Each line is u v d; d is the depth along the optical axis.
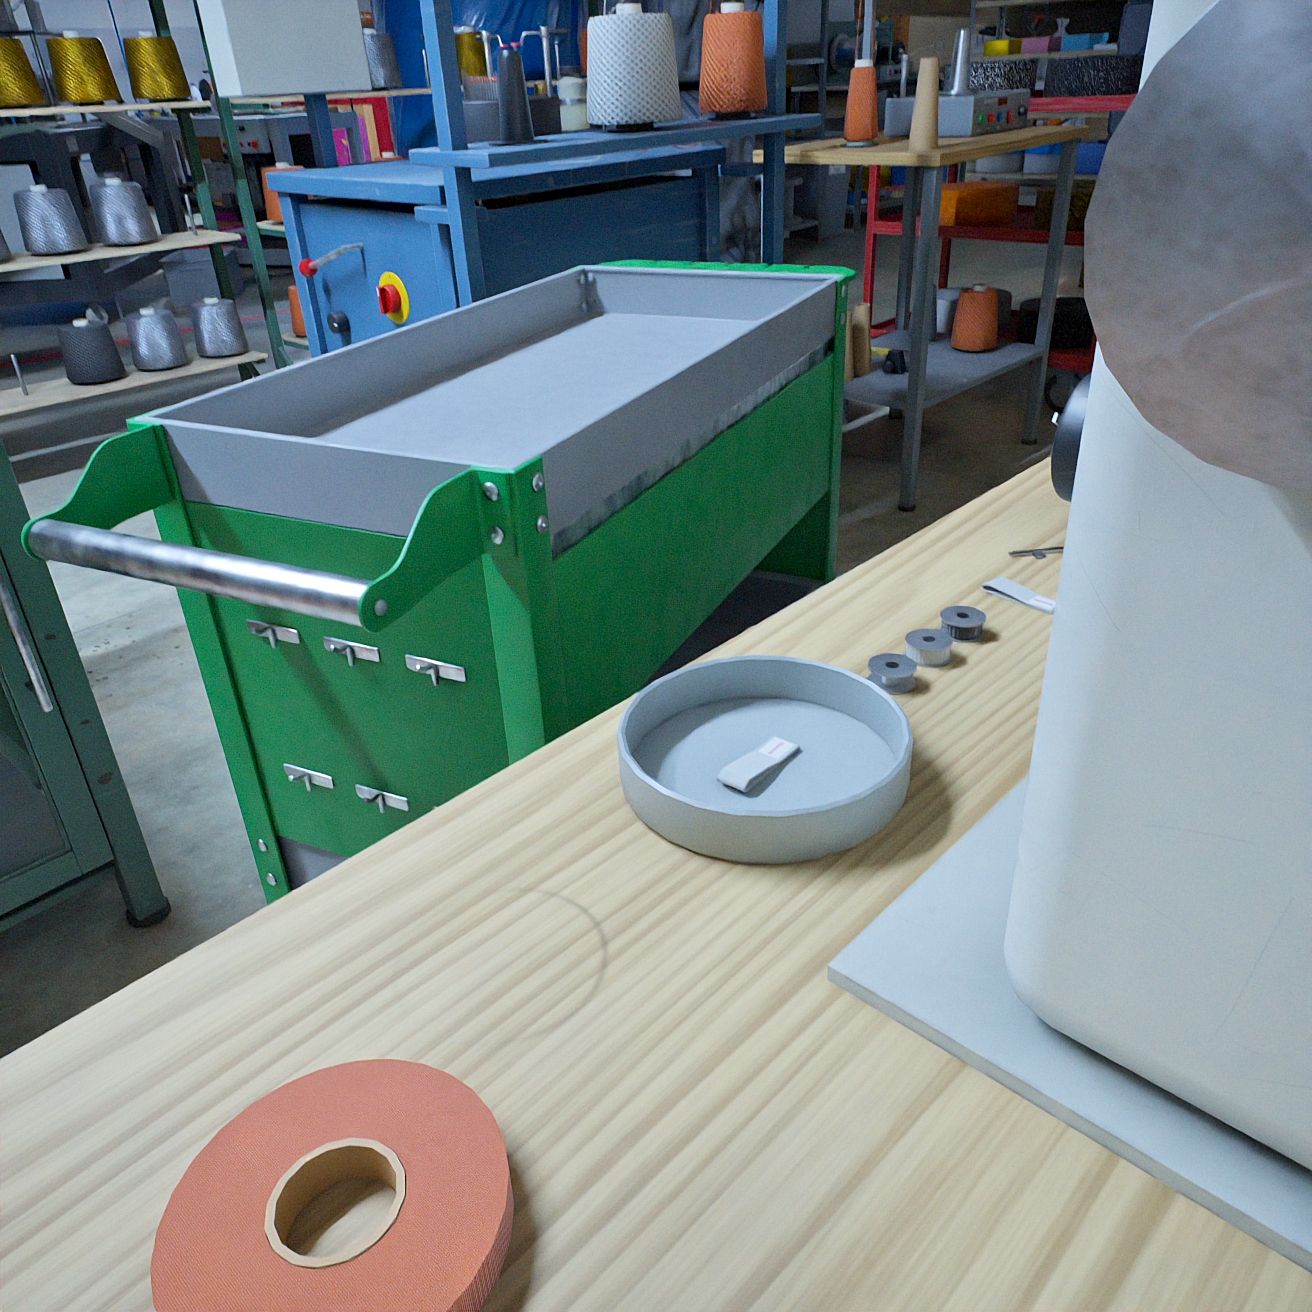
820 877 0.359
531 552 0.711
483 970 0.329
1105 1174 0.262
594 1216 0.258
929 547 0.593
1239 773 0.217
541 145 1.546
